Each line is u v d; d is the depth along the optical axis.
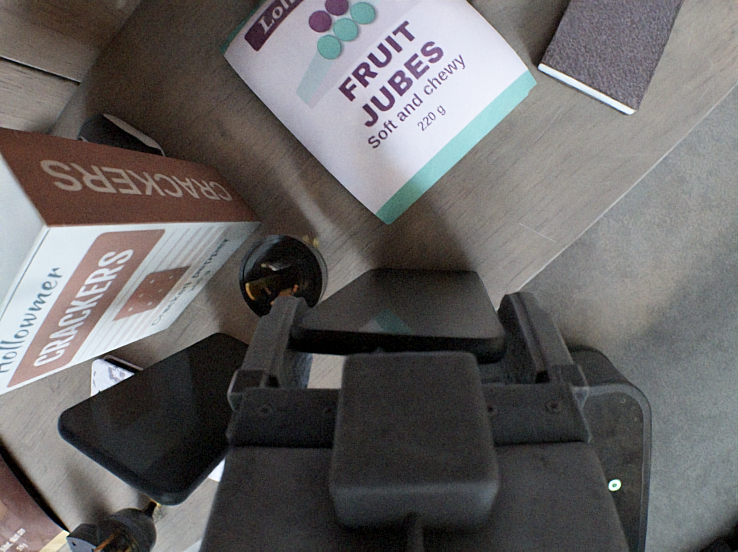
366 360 0.098
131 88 0.323
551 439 0.101
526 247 0.288
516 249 0.289
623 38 0.239
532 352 0.136
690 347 0.779
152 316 0.293
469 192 0.290
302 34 0.264
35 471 0.410
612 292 0.795
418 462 0.076
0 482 0.387
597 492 0.087
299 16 0.265
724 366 0.769
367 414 0.085
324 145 0.279
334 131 0.273
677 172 0.742
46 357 0.205
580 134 0.272
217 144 0.316
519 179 0.283
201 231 0.246
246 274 0.263
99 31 0.305
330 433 0.107
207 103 0.313
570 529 0.081
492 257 0.293
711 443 0.793
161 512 0.376
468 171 0.288
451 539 0.082
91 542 0.355
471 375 0.093
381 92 0.263
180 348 0.346
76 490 0.399
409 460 0.076
